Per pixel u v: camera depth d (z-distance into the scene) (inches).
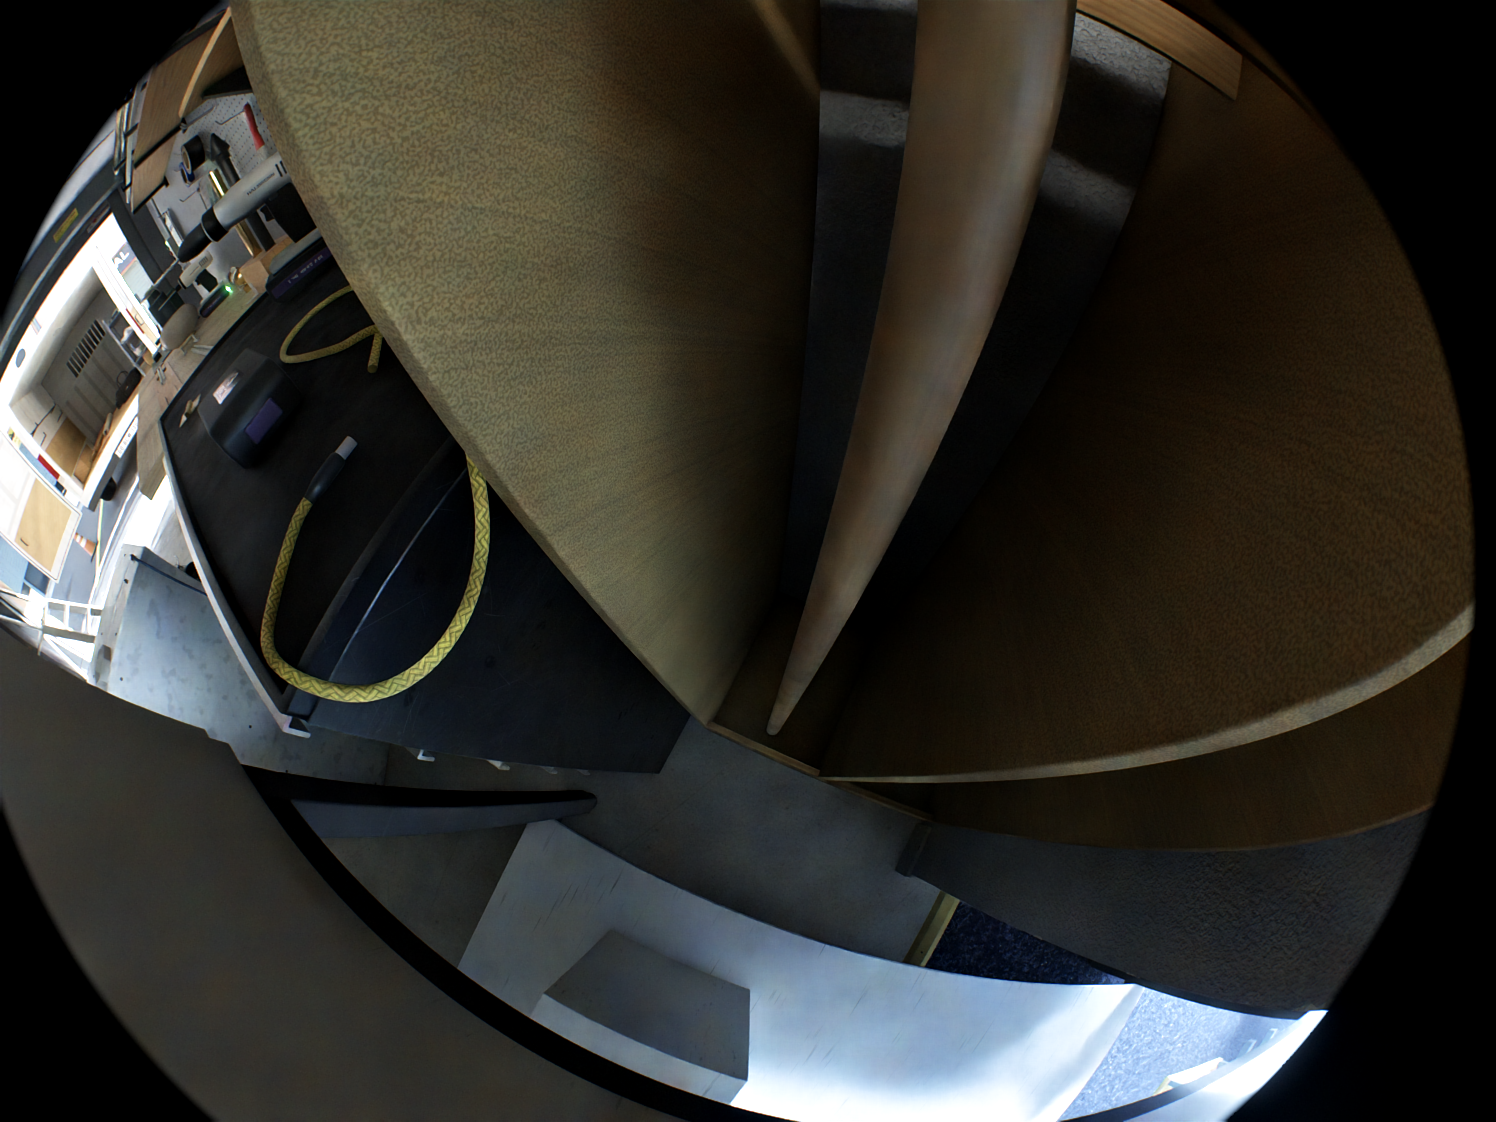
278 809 7.76
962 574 18.28
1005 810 21.62
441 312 4.15
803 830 35.50
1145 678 4.64
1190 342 4.73
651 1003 17.35
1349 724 2.96
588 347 6.82
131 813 2.43
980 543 17.13
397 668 8.12
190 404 12.45
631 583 12.23
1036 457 13.14
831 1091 17.68
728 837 35.69
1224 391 3.79
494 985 22.69
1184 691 3.69
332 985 3.54
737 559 22.49
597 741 21.01
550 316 5.75
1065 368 11.92
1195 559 4.21
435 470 7.47
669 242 7.25
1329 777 3.08
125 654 11.70
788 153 9.22
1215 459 4.01
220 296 28.79
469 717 11.05
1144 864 9.78
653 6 3.25
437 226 3.47
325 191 2.15
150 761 3.96
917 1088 16.65
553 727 16.09
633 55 3.81
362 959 4.76
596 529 9.50
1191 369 4.74
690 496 13.63
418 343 4.08
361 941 5.41
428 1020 4.27
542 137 3.80
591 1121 3.42
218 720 19.54
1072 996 18.03
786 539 34.63
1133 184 6.20
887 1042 19.49
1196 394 4.59
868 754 20.90
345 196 2.35
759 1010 21.92
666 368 9.32
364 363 10.18
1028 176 1.98
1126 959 7.43
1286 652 2.10
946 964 28.13
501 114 3.13
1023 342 13.25
